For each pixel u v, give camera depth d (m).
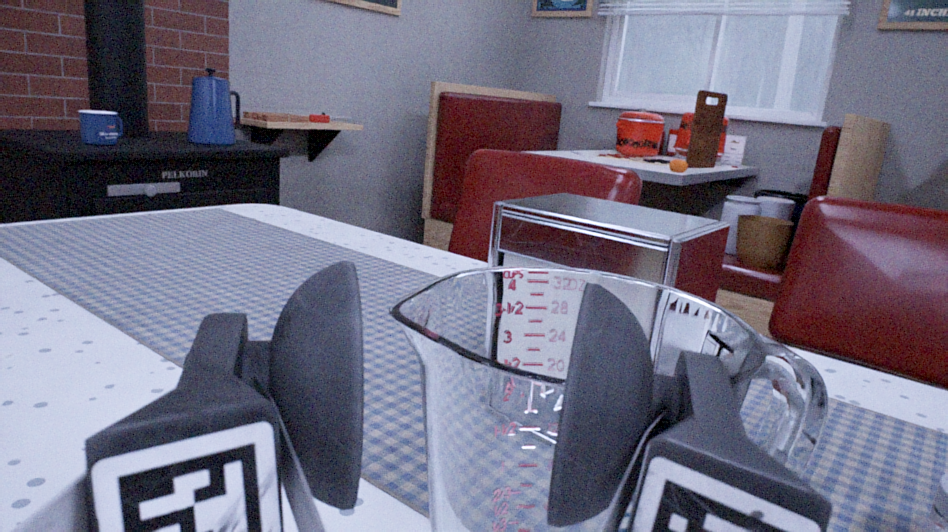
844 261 1.054
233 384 0.076
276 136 2.602
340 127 2.754
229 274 0.704
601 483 0.091
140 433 0.066
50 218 1.530
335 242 0.894
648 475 0.075
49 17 2.005
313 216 1.055
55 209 1.503
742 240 2.349
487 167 1.402
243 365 0.096
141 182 1.606
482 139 3.299
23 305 0.565
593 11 3.673
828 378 0.567
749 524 0.069
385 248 0.886
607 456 0.089
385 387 0.471
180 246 0.798
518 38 4.003
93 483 0.063
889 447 0.449
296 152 2.893
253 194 1.843
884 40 2.851
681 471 0.073
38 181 1.543
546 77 3.923
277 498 0.075
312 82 2.875
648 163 2.804
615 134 3.702
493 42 3.827
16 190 1.645
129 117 1.820
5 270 0.652
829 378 0.567
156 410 0.069
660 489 0.074
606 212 0.393
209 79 1.788
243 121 2.561
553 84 3.901
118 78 1.778
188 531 0.069
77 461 0.351
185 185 1.699
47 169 1.497
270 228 0.938
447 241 3.138
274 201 1.932
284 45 2.720
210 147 1.771
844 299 1.048
